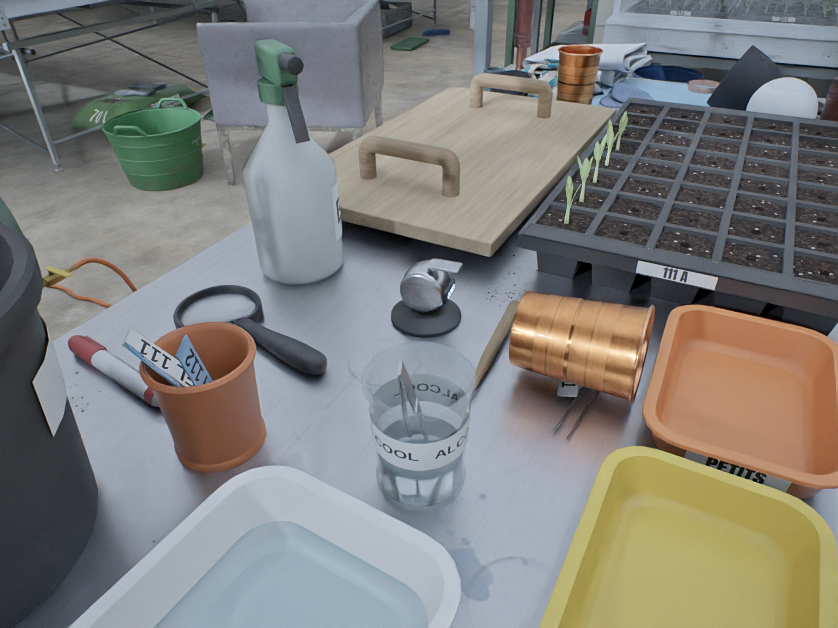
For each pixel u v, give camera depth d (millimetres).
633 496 428
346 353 571
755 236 627
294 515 393
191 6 3649
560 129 956
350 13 3064
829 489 438
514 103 1070
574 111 1029
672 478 417
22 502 341
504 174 814
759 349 550
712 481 404
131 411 512
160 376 451
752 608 365
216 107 2799
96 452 476
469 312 623
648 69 2801
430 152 741
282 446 478
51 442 360
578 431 487
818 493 435
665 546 399
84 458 413
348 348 577
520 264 699
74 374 552
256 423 467
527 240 631
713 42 2091
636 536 406
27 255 341
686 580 380
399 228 711
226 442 446
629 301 635
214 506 367
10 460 327
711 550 396
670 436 433
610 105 1156
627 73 1311
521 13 1302
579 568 352
